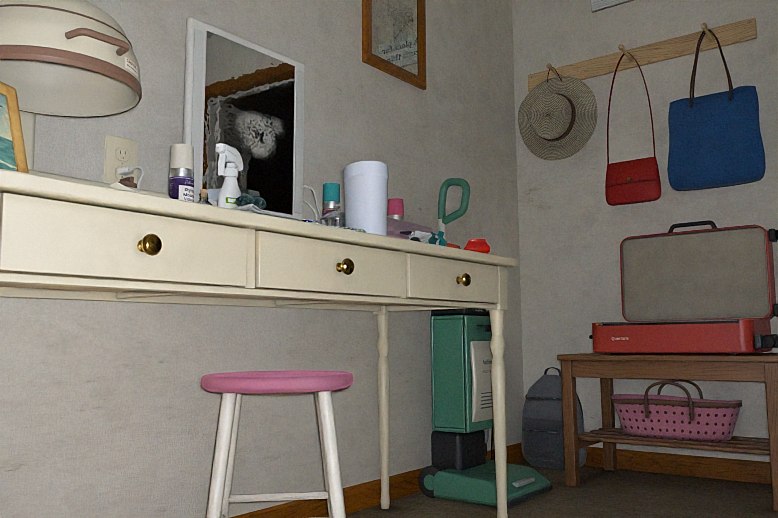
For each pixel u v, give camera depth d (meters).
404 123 2.575
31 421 1.453
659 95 2.883
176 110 1.792
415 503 2.292
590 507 2.212
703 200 2.749
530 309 3.156
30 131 1.388
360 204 1.661
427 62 2.726
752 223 2.638
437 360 2.419
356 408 2.251
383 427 2.244
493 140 3.096
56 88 1.407
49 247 1.004
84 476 1.533
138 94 1.294
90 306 1.572
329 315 2.184
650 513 2.129
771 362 2.181
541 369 3.102
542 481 2.387
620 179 2.847
